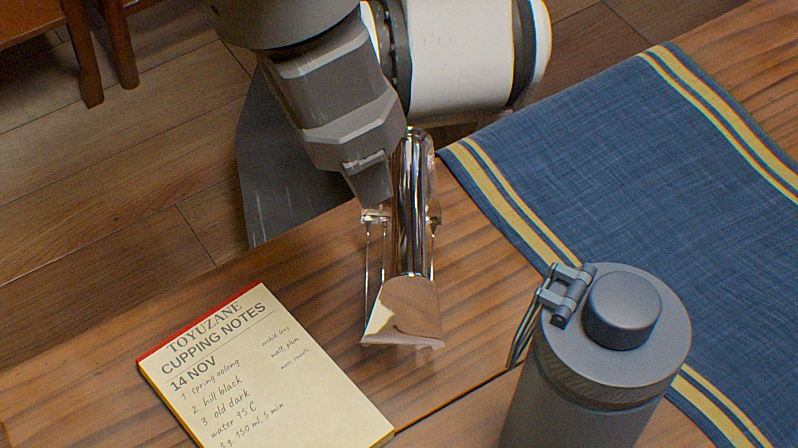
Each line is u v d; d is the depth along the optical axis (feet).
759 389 2.258
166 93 6.187
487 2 3.315
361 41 1.722
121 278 5.451
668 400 2.259
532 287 2.442
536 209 2.563
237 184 5.763
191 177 5.810
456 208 2.584
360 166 1.802
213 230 5.593
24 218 5.713
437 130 4.411
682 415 2.238
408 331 2.153
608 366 1.701
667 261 2.458
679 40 2.865
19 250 5.591
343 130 1.780
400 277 1.991
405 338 2.179
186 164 5.865
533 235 2.519
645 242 2.492
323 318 2.426
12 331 5.304
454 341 2.372
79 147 5.984
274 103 5.336
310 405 2.251
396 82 3.406
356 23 1.746
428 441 2.237
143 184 5.801
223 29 1.720
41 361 2.404
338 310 2.436
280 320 2.376
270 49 1.754
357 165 1.799
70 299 5.394
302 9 1.637
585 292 1.783
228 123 6.022
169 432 2.284
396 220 2.092
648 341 1.723
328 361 2.309
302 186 5.020
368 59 1.746
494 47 3.372
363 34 1.725
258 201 4.983
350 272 2.495
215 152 5.903
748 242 2.475
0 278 5.495
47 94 6.236
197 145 5.940
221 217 5.639
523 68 3.420
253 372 2.304
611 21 6.316
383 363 2.350
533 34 3.431
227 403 2.265
